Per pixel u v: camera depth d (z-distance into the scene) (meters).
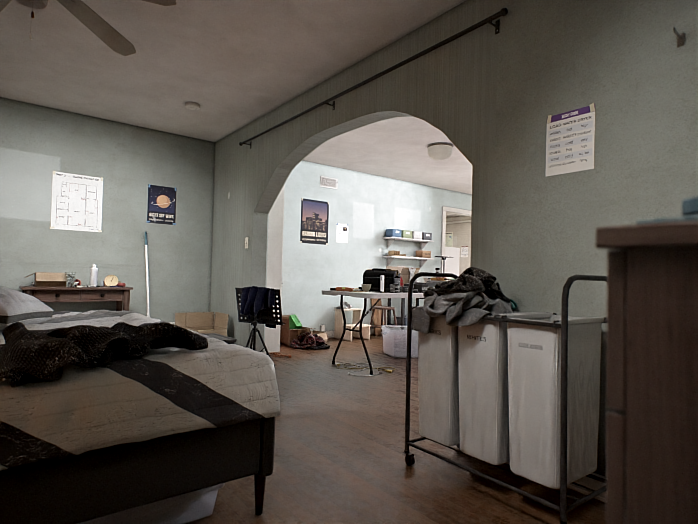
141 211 5.000
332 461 2.213
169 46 3.200
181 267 5.256
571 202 2.067
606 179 1.954
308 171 6.304
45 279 4.177
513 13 2.341
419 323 2.132
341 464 2.181
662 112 1.804
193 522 1.656
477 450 1.923
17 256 4.348
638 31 1.884
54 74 3.736
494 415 1.865
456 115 2.603
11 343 1.351
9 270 4.312
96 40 3.158
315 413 2.963
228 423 1.541
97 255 4.744
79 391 1.326
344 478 2.033
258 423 1.656
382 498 1.862
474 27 2.430
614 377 0.460
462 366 1.989
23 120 4.383
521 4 2.307
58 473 1.289
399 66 2.883
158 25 2.935
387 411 3.048
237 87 3.858
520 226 2.261
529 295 2.210
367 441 2.489
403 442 2.490
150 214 5.055
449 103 2.647
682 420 0.413
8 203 4.310
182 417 1.460
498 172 2.371
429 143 5.308
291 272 6.135
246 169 4.783
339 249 6.623
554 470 1.669
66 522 1.302
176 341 1.646
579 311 2.022
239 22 2.866
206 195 5.435
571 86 2.089
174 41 3.129
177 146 5.235
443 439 2.066
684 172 1.740
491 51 2.435
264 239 4.693
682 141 1.749
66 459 1.300
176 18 2.847
